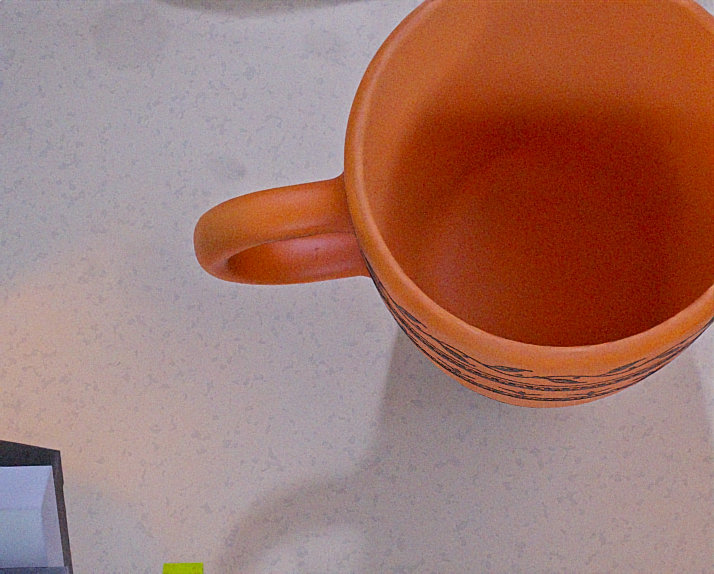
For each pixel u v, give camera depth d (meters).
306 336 0.466
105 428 0.463
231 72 0.483
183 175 0.477
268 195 0.385
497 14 0.401
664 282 0.454
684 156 0.429
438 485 0.457
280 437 0.461
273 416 0.462
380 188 0.414
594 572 0.450
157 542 0.456
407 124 0.419
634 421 0.459
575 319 0.458
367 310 0.467
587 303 0.459
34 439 0.463
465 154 0.454
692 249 0.437
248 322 0.468
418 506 0.456
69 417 0.464
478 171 0.463
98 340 0.468
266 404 0.463
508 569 0.451
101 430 0.463
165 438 0.462
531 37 0.415
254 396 0.463
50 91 0.484
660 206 0.452
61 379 0.466
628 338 0.365
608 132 0.448
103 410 0.464
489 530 0.454
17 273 0.473
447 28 0.396
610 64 0.421
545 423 0.459
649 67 0.414
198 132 0.480
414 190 0.444
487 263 0.462
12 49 0.487
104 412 0.464
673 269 0.450
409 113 0.416
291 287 0.469
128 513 0.458
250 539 0.455
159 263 0.472
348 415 0.461
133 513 0.458
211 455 0.460
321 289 0.469
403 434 0.460
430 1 0.383
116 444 0.462
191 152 0.478
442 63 0.410
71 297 0.471
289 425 0.461
